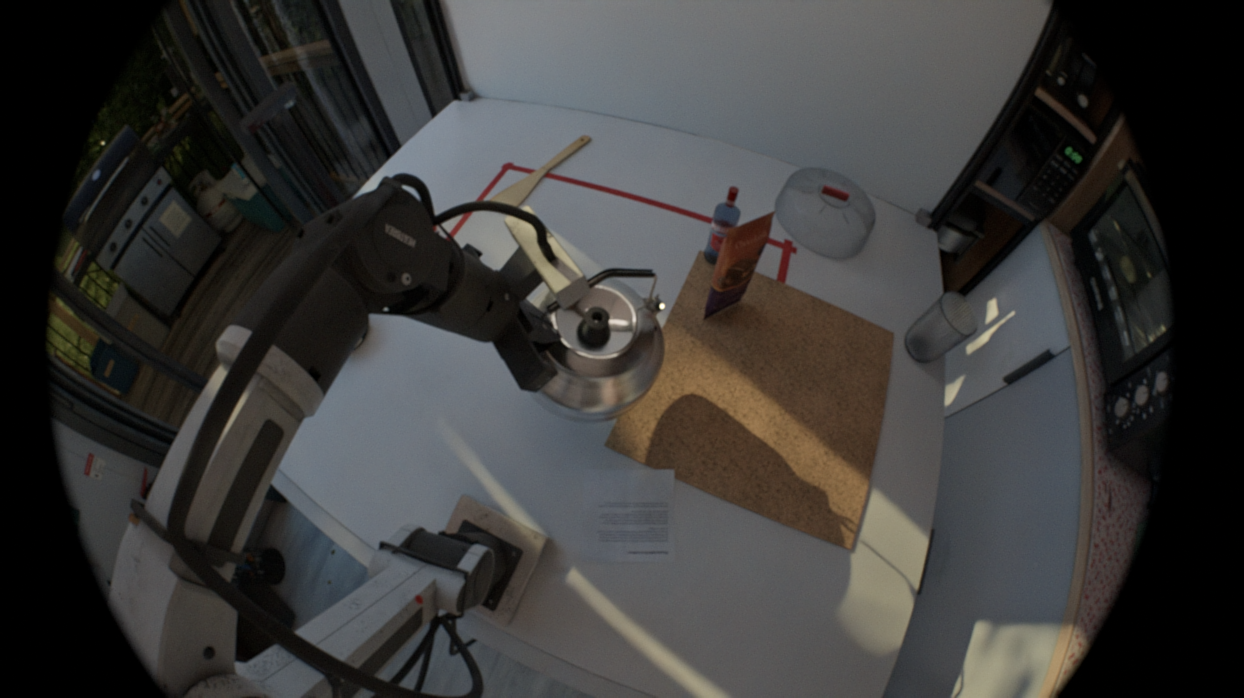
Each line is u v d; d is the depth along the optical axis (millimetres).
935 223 687
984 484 607
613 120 861
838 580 432
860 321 599
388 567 284
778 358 574
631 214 715
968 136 510
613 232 696
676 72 708
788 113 684
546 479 512
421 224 203
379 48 1000
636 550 467
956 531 636
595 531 480
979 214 709
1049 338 518
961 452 729
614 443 527
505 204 240
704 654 404
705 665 397
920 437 510
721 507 488
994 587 449
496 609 421
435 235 216
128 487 568
